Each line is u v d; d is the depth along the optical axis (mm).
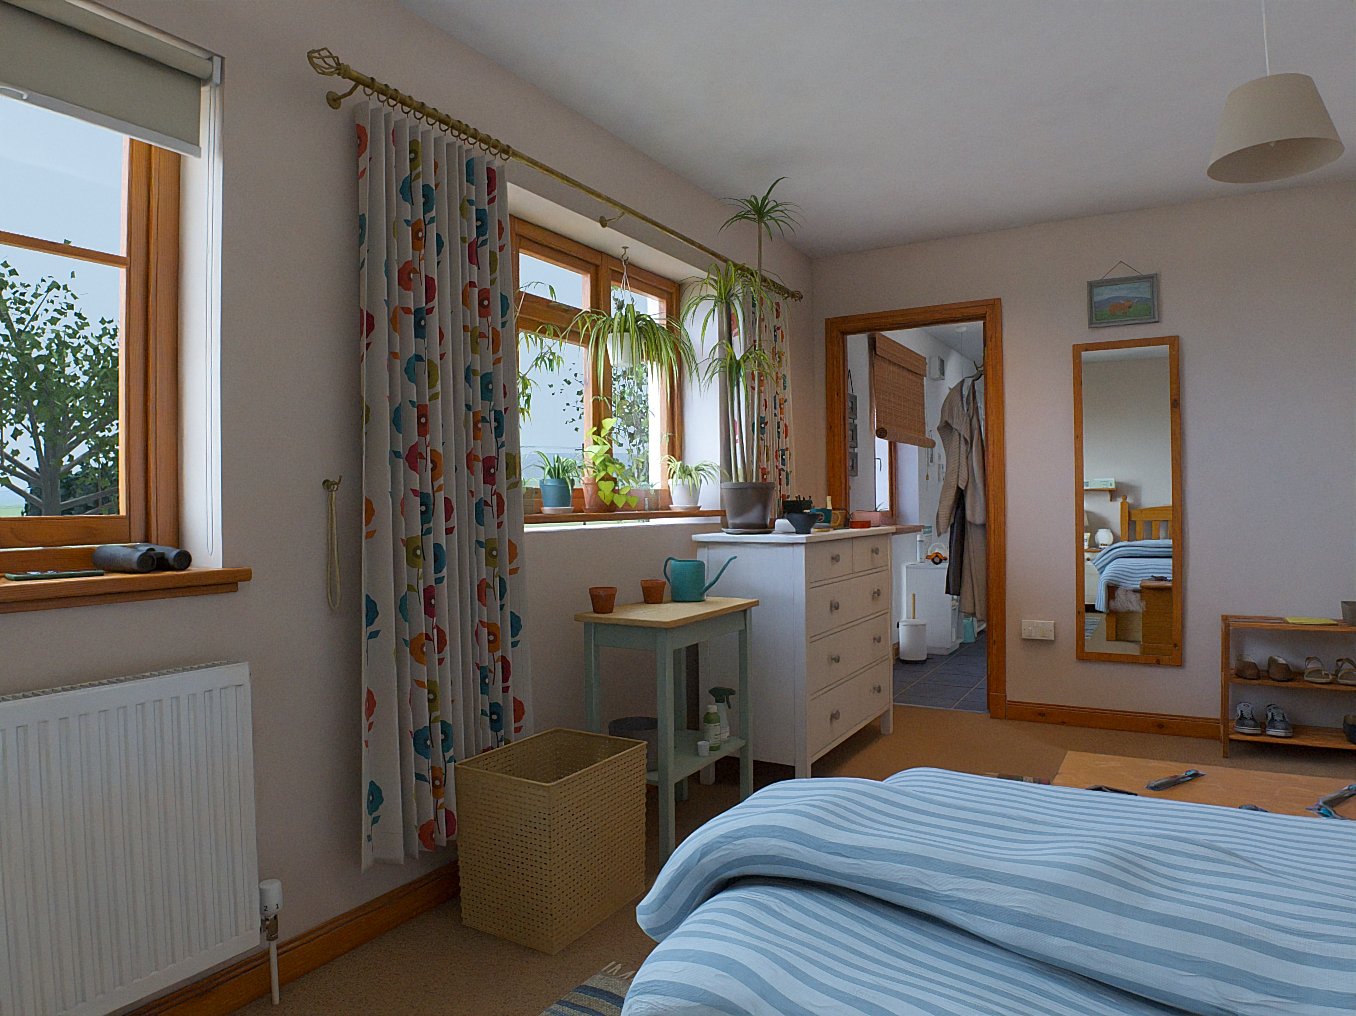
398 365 2037
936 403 6914
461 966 1942
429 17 2244
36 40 1480
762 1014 751
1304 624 3286
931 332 6692
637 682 3121
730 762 3515
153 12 1629
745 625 2918
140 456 1798
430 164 2159
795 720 3048
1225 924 693
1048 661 4027
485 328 2328
